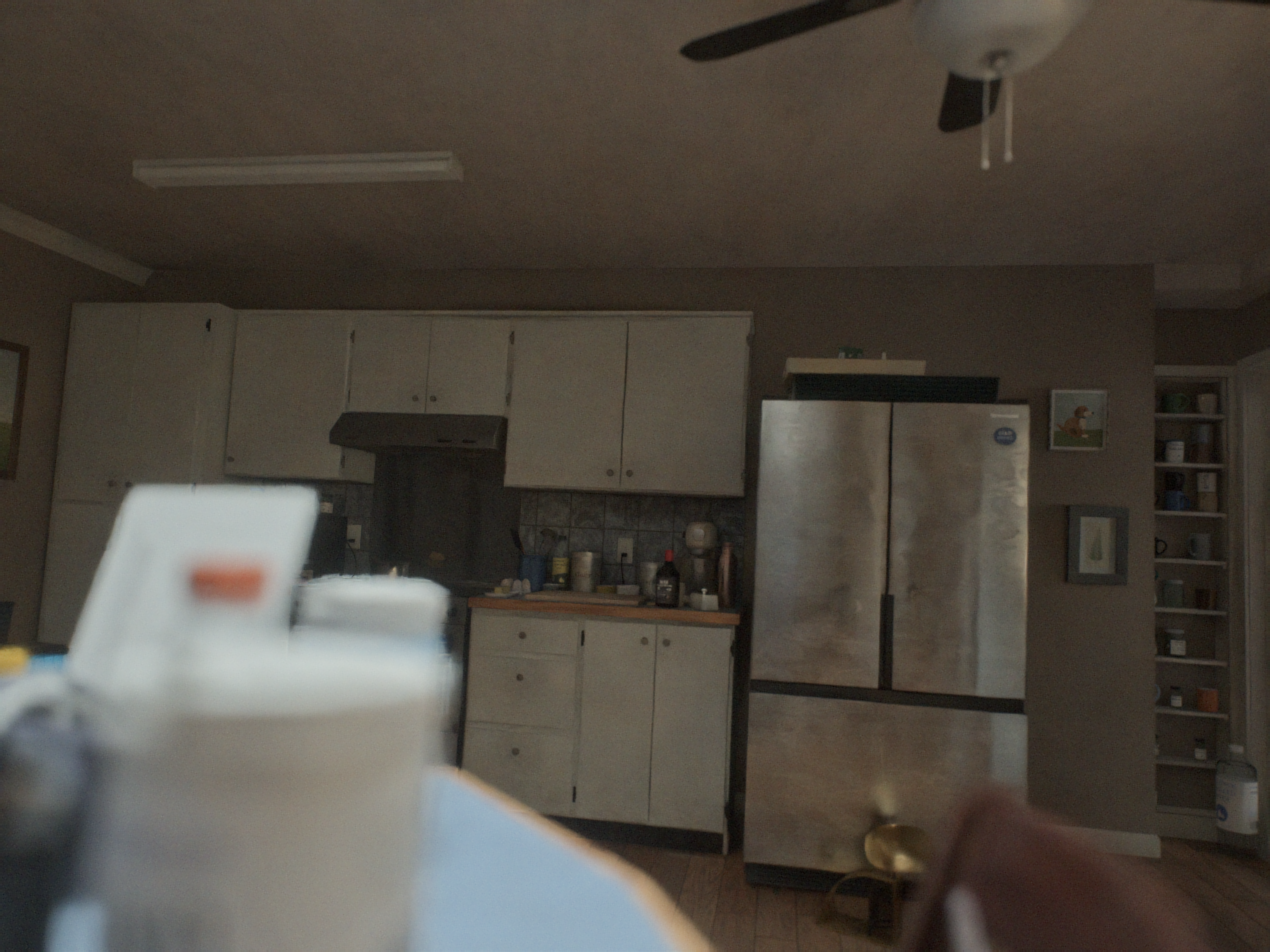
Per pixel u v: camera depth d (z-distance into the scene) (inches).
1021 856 22.41
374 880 12.43
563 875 25.64
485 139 110.67
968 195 120.68
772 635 117.12
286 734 11.66
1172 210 122.64
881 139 105.48
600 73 93.59
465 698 134.04
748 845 115.23
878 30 83.50
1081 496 143.44
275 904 11.55
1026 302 147.68
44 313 154.65
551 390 147.45
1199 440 153.26
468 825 29.57
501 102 100.96
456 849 27.30
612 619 130.85
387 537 163.18
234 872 11.43
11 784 14.06
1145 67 87.72
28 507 152.75
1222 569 151.35
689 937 22.11
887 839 107.71
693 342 143.95
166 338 154.64
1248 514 146.95
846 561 116.21
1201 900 120.10
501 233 145.12
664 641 127.39
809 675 115.71
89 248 162.02
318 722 11.85
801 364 125.97
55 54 95.63
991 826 23.94
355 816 12.19
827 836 113.58
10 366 147.75
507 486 148.11
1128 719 139.29
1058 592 142.73
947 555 114.06
